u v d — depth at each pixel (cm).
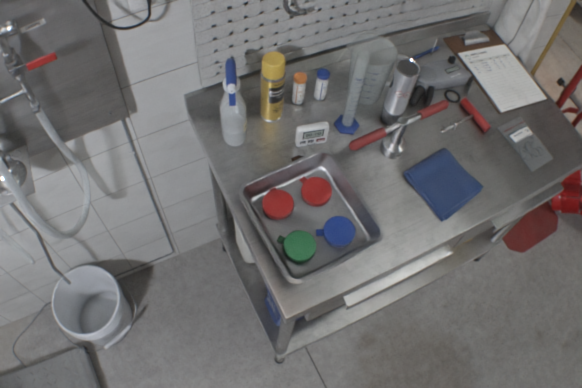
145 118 117.1
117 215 147.7
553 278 195.6
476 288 192.1
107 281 170.6
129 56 97.7
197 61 106.9
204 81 111.7
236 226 157.2
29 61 81.1
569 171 118.6
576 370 174.9
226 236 175.8
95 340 159.3
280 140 116.8
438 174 113.6
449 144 119.5
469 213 110.2
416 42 137.2
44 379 157.2
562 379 173.1
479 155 118.5
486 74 132.4
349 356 176.8
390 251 104.5
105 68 93.2
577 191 196.2
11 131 93.0
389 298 167.8
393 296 168.3
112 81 97.2
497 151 119.6
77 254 155.3
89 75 92.5
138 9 88.3
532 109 128.3
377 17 123.9
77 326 170.2
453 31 141.6
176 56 104.5
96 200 135.6
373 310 165.5
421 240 106.1
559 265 198.9
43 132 98.7
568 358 177.6
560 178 118.4
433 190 111.3
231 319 181.3
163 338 175.9
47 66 84.6
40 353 168.2
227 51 106.7
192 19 95.3
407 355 177.7
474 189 111.7
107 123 107.3
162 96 113.4
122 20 88.6
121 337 171.2
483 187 113.9
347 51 128.1
